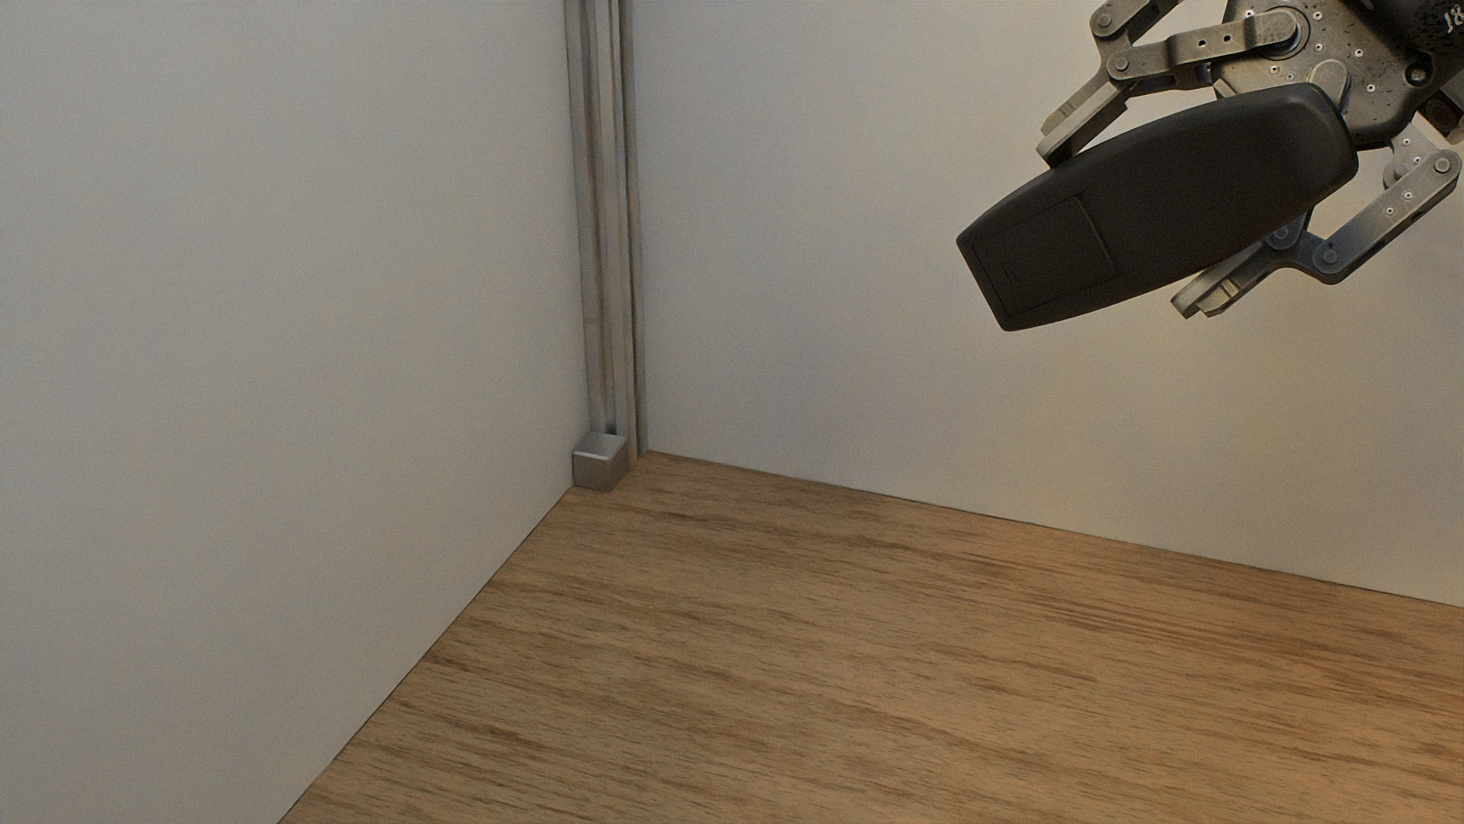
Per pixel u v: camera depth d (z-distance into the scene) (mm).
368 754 698
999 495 876
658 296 894
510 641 776
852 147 800
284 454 612
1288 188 454
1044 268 561
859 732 712
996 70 750
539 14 764
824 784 681
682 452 947
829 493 908
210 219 541
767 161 823
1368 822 660
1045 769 690
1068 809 666
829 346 867
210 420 562
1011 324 593
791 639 778
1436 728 716
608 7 779
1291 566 829
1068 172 528
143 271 512
